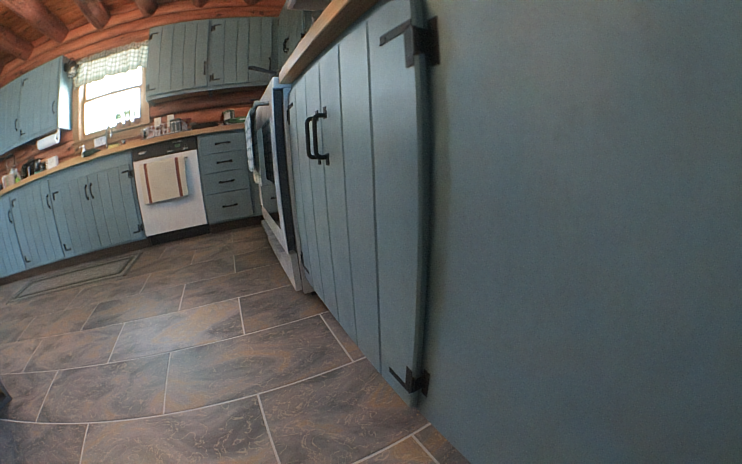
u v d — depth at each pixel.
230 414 0.547
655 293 0.126
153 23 1.589
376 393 0.647
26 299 0.793
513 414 0.268
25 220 0.982
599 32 0.118
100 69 1.398
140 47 1.558
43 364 0.440
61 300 0.907
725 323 0.065
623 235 0.149
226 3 1.923
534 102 0.194
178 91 1.809
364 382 0.687
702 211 0.086
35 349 0.480
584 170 0.170
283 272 1.387
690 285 0.097
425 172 0.333
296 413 0.578
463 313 0.334
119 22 1.351
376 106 0.381
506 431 0.279
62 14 0.717
